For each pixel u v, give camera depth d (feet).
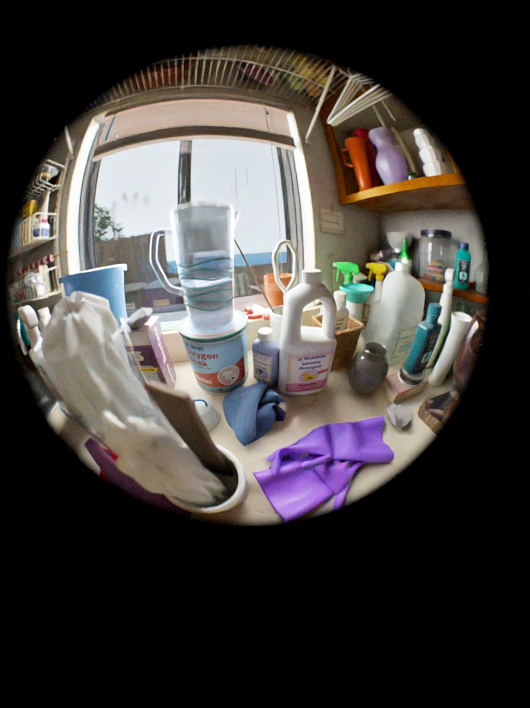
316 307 1.794
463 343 0.246
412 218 1.380
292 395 0.970
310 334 0.933
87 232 1.215
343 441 0.463
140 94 0.667
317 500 0.183
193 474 0.192
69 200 0.829
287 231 2.005
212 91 0.944
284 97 1.145
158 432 0.213
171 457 0.183
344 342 1.063
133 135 0.924
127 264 7.828
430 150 0.368
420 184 0.634
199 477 0.202
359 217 1.842
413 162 0.722
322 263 1.769
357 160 1.282
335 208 1.693
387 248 1.964
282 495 0.266
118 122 0.793
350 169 1.592
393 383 0.682
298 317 0.834
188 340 0.944
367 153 1.320
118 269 0.816
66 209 0.829
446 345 0.495
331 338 0.880
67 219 0.871
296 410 0.828
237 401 0.836
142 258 8.064
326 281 1.836
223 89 0.965
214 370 0.965
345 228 1.790
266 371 1.062
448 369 0.420
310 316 1.777
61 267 0.932
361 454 0.330
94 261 1.332
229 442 0.625
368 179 1.301
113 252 7.402
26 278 0.480
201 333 0.962
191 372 1.279
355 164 1.338
